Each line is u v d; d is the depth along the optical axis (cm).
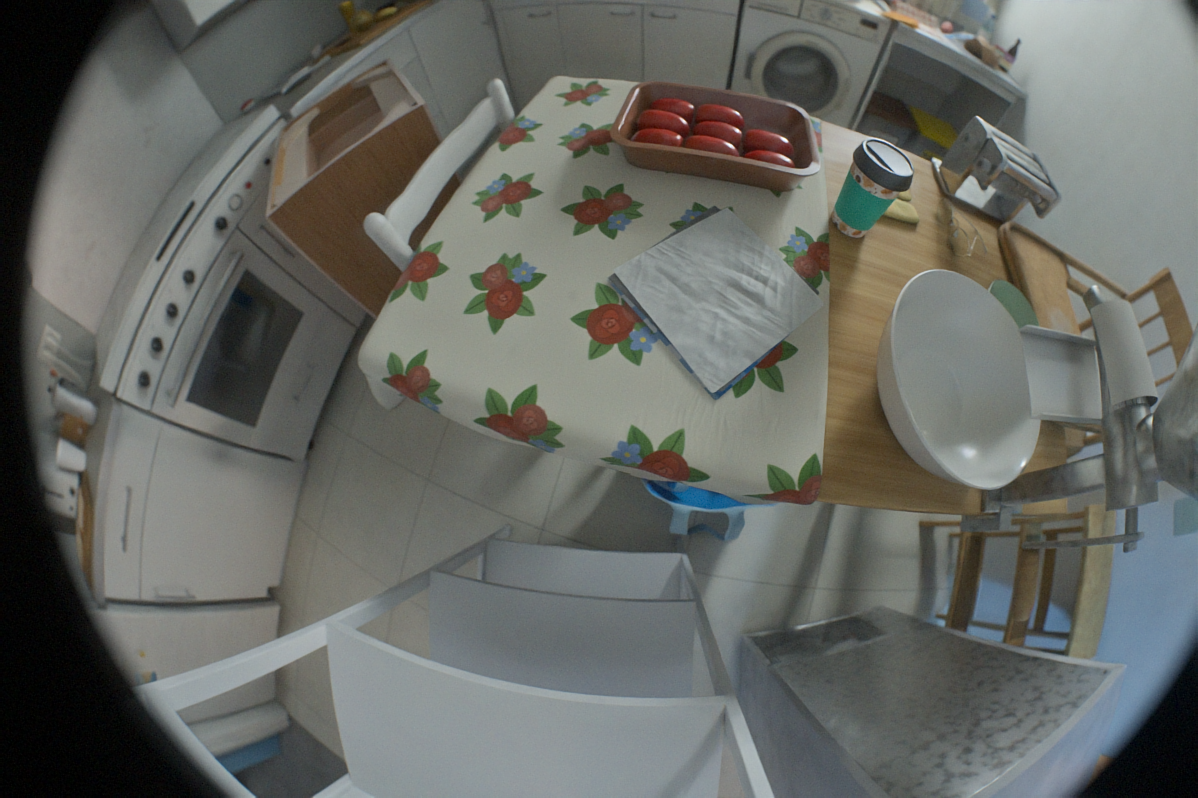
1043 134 75.2
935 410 35.1
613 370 38.6
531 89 162.7
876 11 92.5
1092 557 31.4
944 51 86.4
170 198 41.7
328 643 23.0
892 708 31.0
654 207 48.8
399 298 41.9
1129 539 9.6
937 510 31.0
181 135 42.4
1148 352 31.3
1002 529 27.7
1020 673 22.0
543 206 49.0
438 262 44.7
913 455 28.3
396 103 56.9
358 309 112.9
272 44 62.6
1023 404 28.3
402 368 37.6
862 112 130.8
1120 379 15.1
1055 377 23.7
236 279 58.5
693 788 18.7
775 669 56.7
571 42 134.8
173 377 39.5
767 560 91.4
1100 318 18.6
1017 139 91.3
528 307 41.8
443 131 130.6
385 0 103.0
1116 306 16.9
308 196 44.8
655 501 99.8
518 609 49.6
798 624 81.6
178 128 40.0
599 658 46.2
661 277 43.2
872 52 104.9
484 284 43.2
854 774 19.0
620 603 51.0
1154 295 33.4
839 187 52.4
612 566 76.5
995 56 78.9
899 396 27.5
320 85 63.7
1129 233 41.7
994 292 40.0
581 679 44.1
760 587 87.7
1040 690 15.2
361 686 21.2
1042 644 36.6
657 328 40.5
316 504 90.7
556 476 102.4
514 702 23.7
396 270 72.3
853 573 87.6
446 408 37.3
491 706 23.1
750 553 92.5
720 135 51.0
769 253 45.1
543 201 49.5
